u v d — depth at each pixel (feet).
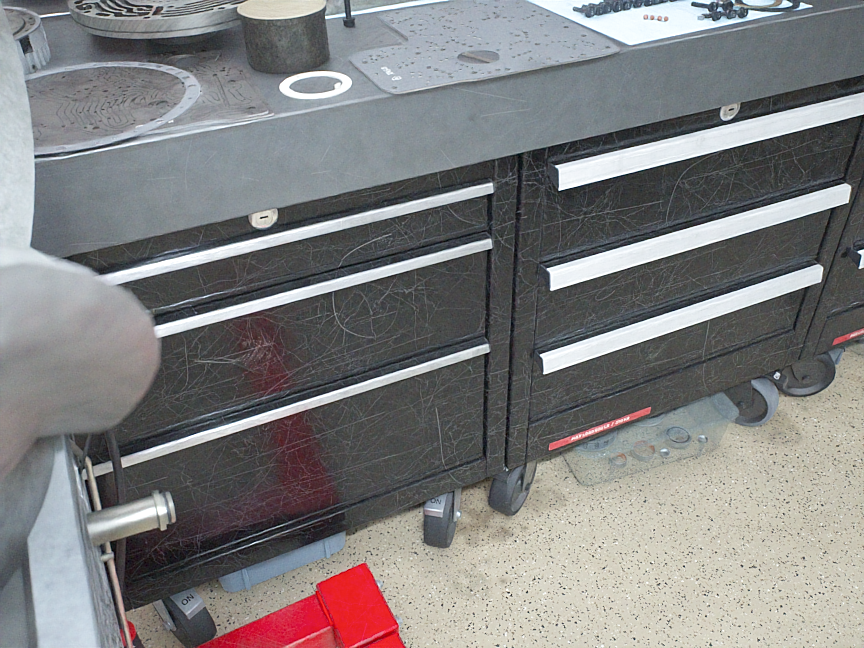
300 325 3.111
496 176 3.080
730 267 4.080
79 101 2.532
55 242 2.356
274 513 3.670
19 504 0.960
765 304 4.410
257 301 2.898
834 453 5.005
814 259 4.388
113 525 1.503
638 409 4.433
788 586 4.242
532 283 3.501
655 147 3.278
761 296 4.207
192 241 2.690
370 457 3.732
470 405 3.826
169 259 2.657
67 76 2.729
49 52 2.960
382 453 3.752
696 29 2.993
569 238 3.467
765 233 4.042
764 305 4.411
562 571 4.355
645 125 3.260
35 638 0.890
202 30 2.776
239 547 3.684
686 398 4.580
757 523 4.582
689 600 4.189
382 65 2.740
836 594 4.195
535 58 2.756
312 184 2.610
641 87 2.966
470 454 4.046
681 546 4.467
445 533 4.270
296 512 3.731
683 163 3.503
